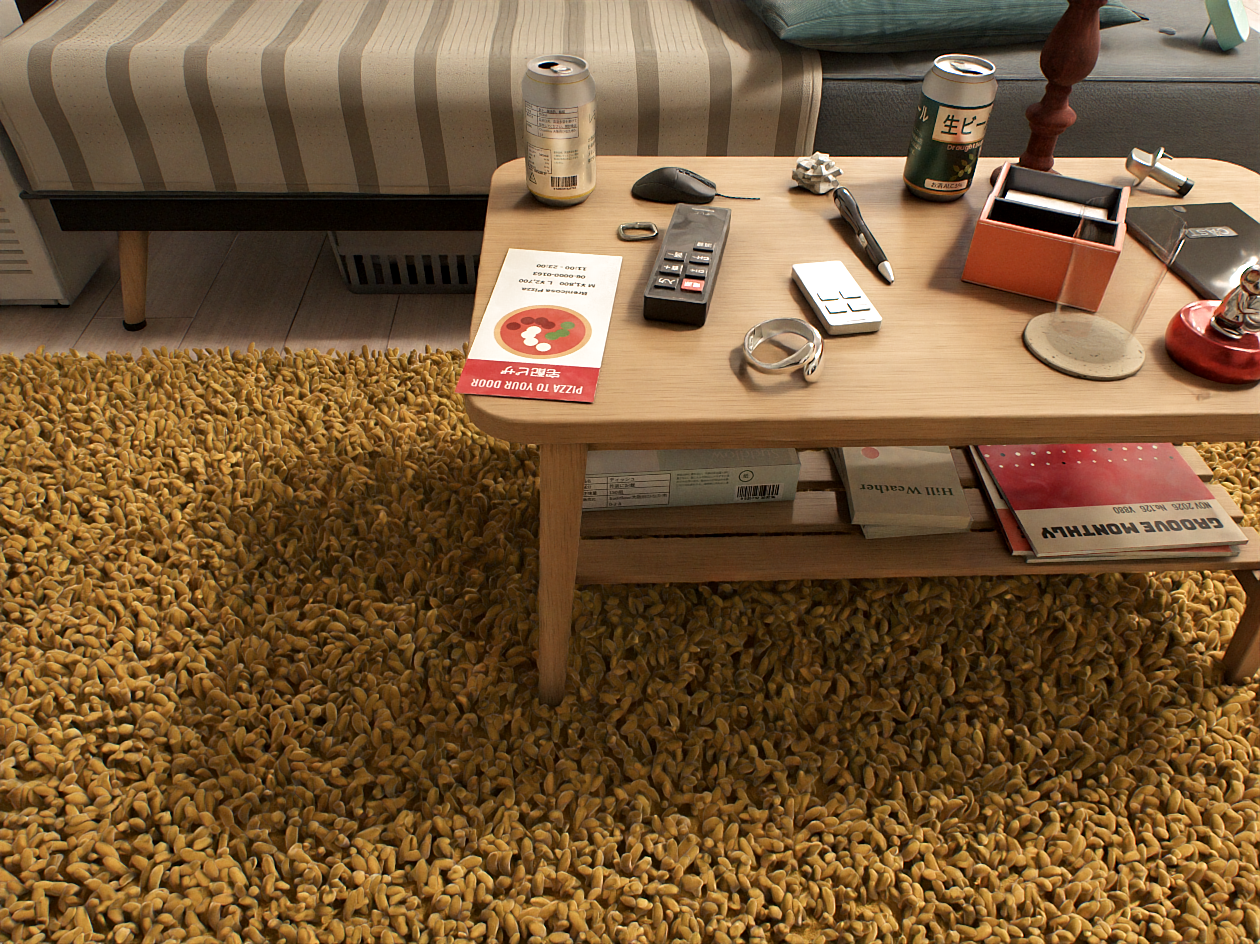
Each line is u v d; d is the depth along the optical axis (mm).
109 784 859
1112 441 776
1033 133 939
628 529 937
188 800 848
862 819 869
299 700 929
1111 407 703
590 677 953
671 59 1188
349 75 1161
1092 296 790
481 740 904
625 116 1201
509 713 927
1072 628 1019
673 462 936
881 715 935
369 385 1311
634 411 684
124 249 1347
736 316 780
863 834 845
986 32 1217
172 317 1453
